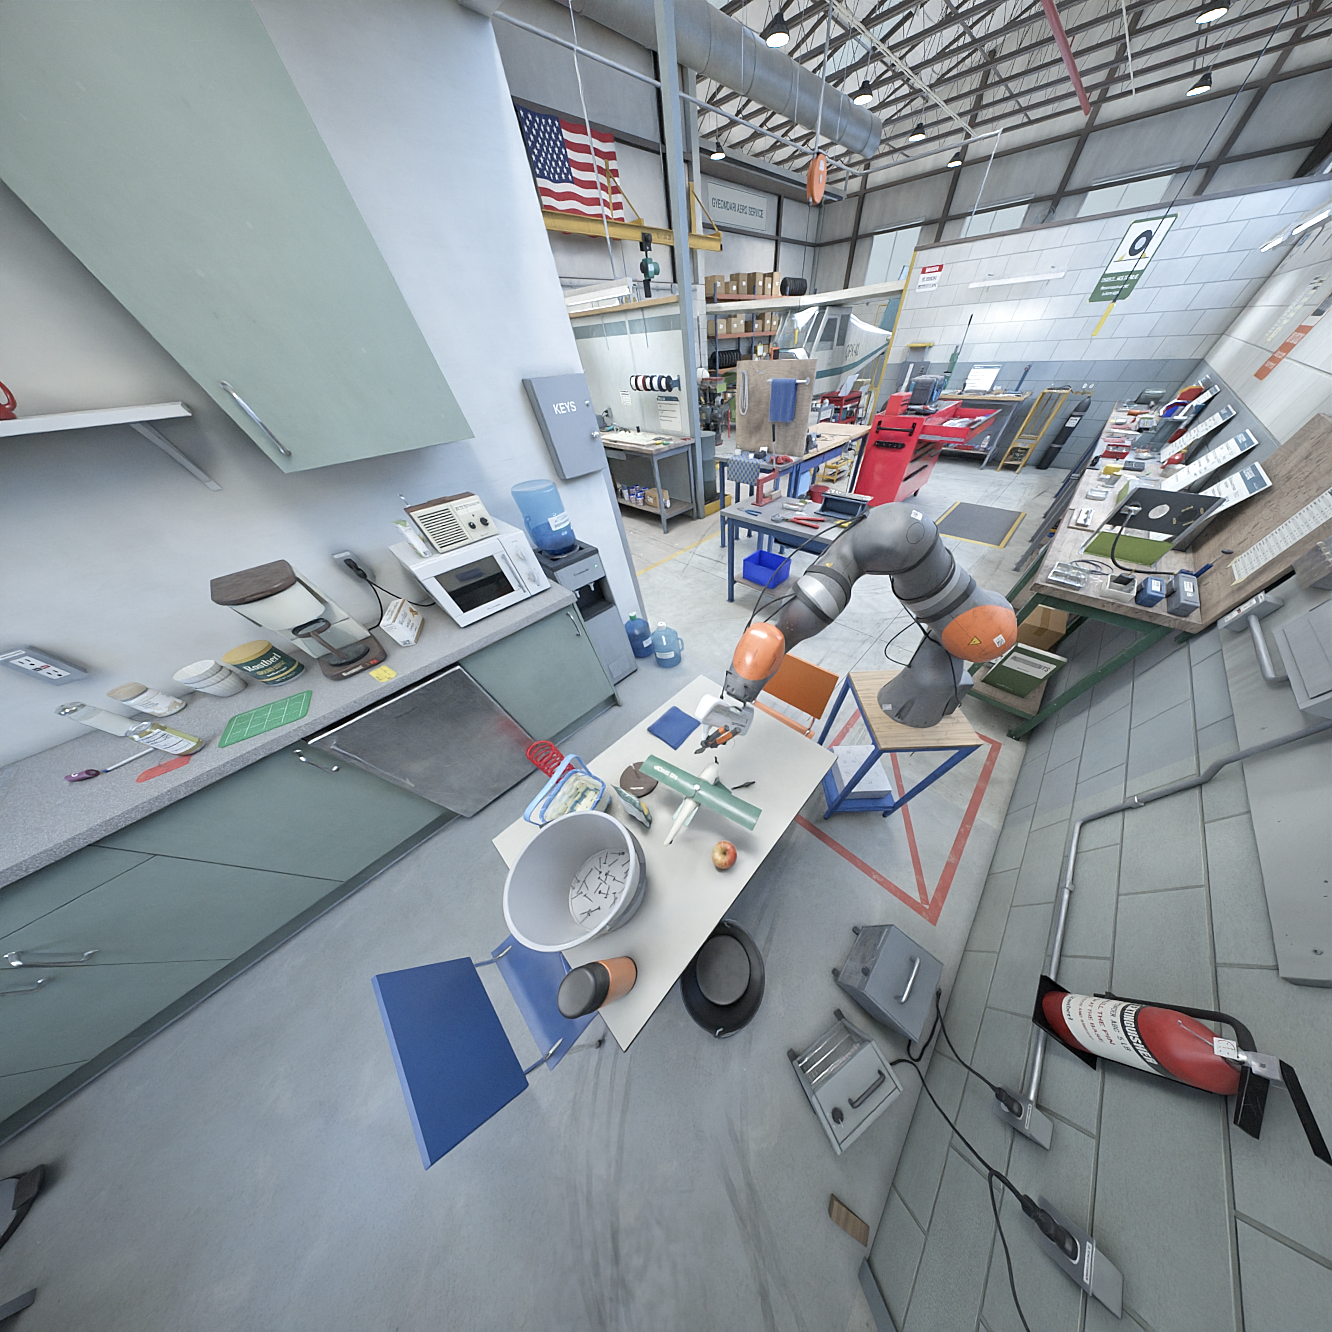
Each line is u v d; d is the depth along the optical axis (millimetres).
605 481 1846
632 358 3638
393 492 1263
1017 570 3160
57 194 584
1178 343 3980
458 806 1612
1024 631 2052
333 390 893
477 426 1342
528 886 667
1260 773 721
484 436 1374
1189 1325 424
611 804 971
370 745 1187
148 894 983
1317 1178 408
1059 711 1773
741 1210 920
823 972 1252
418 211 1000
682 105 5394
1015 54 5957
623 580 2299
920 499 4587
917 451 3529
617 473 5026
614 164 5054
